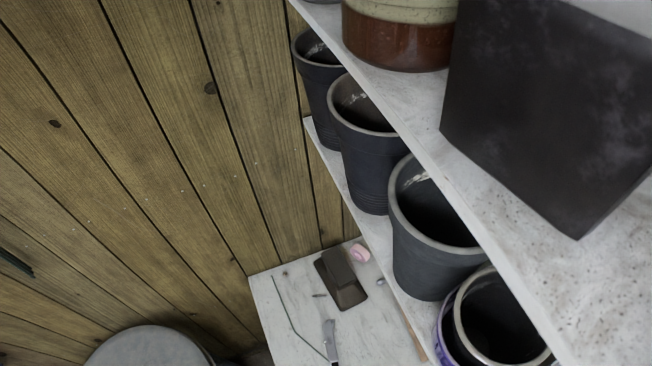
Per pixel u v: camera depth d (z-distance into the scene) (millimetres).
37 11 414
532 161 214
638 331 178
